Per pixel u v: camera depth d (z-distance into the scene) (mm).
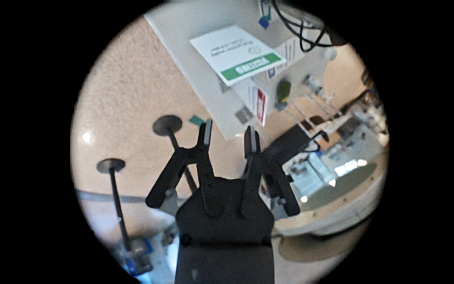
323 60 686
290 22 332
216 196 108
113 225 3125
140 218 3688
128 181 1983
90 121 1005
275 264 4458
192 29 316
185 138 1872
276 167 142
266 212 117
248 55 283
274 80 639
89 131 1064
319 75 797
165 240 7865
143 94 1104
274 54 279
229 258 74
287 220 5330
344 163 7528
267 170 150
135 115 1218
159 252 7066
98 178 1577
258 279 72
